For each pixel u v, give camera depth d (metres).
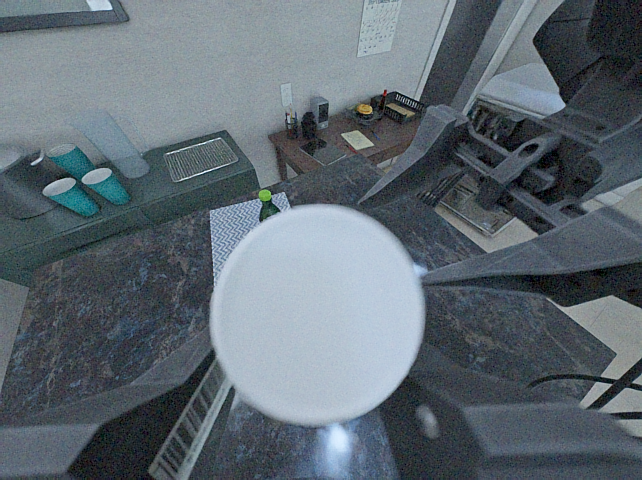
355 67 1.316
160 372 0.061
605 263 0.076
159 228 0.690
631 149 0.095
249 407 0.410
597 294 0.091
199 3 0.793
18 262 0.695
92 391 0.428
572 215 0.106
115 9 0.690
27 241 0.693
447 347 0.471
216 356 0.072
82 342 0.484
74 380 0.440
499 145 0.132
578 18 0.114
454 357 0.459
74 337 0.490
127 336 0.491
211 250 0.635
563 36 0.122
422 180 0.162
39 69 0.706
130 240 0.661
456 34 2.433
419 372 0.055
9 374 0.447
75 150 0.748
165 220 0.876
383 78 1.490
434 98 2.940
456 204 1.814
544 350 0.466
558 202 0.107
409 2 1.214
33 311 0.528
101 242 0.804
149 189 0.847
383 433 0.386
